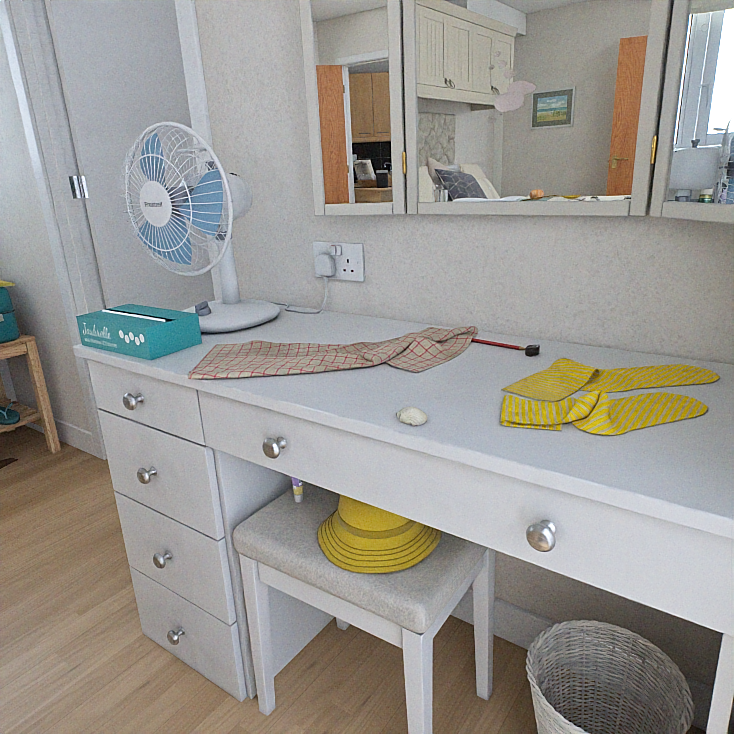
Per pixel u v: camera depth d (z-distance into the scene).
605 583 0.663
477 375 0.944
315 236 1.397
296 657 1.366
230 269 1.328
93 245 2.187
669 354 1.008
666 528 0.604
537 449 0.696
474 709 1.218
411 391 0.891
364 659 1.352
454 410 0.816
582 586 1.239
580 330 1.086
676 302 0.978
